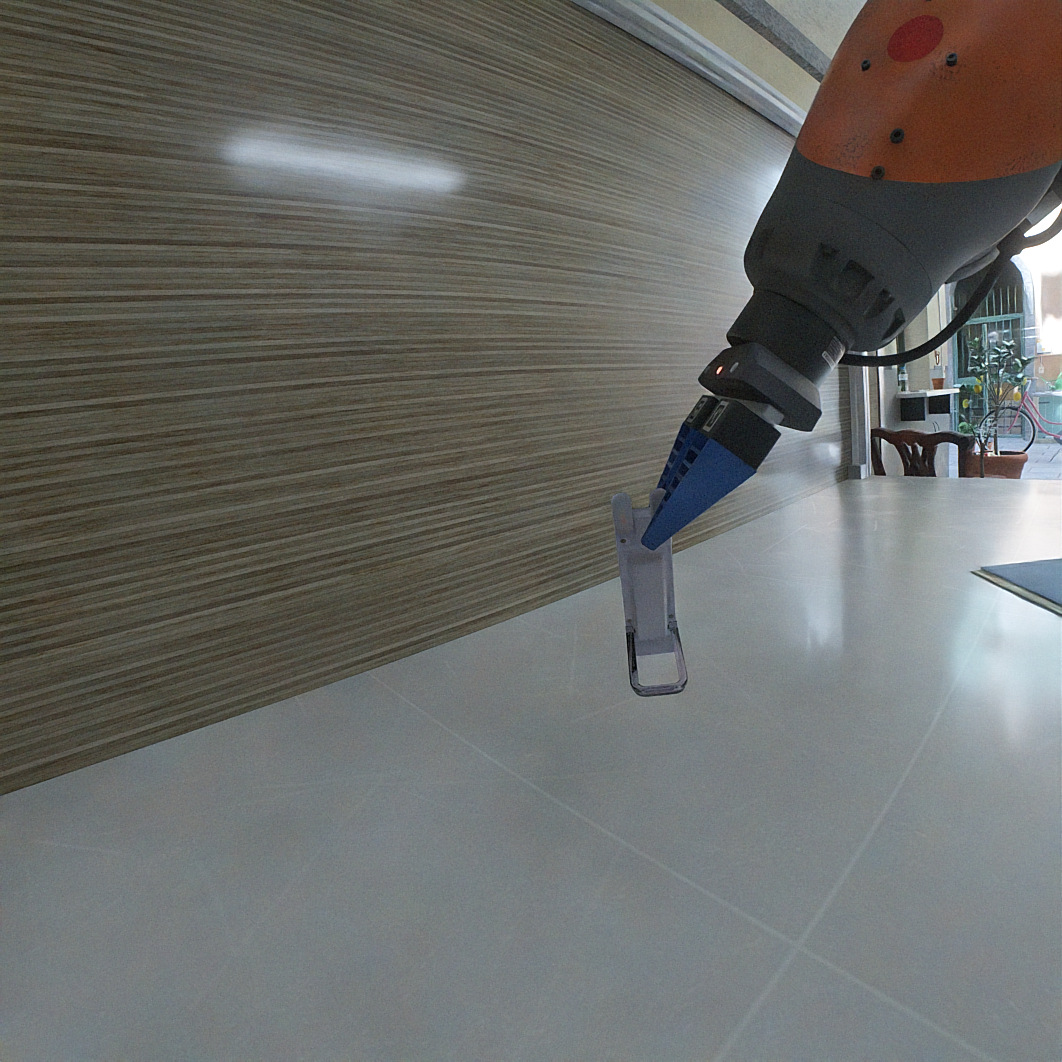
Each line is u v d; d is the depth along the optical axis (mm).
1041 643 428
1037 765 289
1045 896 208
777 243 256
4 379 355
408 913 256
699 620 607
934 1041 164
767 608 612
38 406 371
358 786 369
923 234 225
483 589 656
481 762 390
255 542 488
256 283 471
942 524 850
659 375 842
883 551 754
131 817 337
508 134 636
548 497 711
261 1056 185
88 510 398
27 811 342
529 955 227
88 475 397
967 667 414
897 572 661
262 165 462
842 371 1339
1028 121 199
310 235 498
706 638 558
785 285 265
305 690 524
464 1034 192
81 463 393
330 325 520
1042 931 193
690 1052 176
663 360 846
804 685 435
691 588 716
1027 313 7656
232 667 478
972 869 231
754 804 308
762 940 218
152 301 417
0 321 350
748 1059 170
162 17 394
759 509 1068
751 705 419
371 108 523
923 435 1524
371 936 243
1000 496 991
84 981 215
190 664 454
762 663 485
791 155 266
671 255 851
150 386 422
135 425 417
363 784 371
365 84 516
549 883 270
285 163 475
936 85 203
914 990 183
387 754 409
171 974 221
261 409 484
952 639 465
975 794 278
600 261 749
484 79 607
